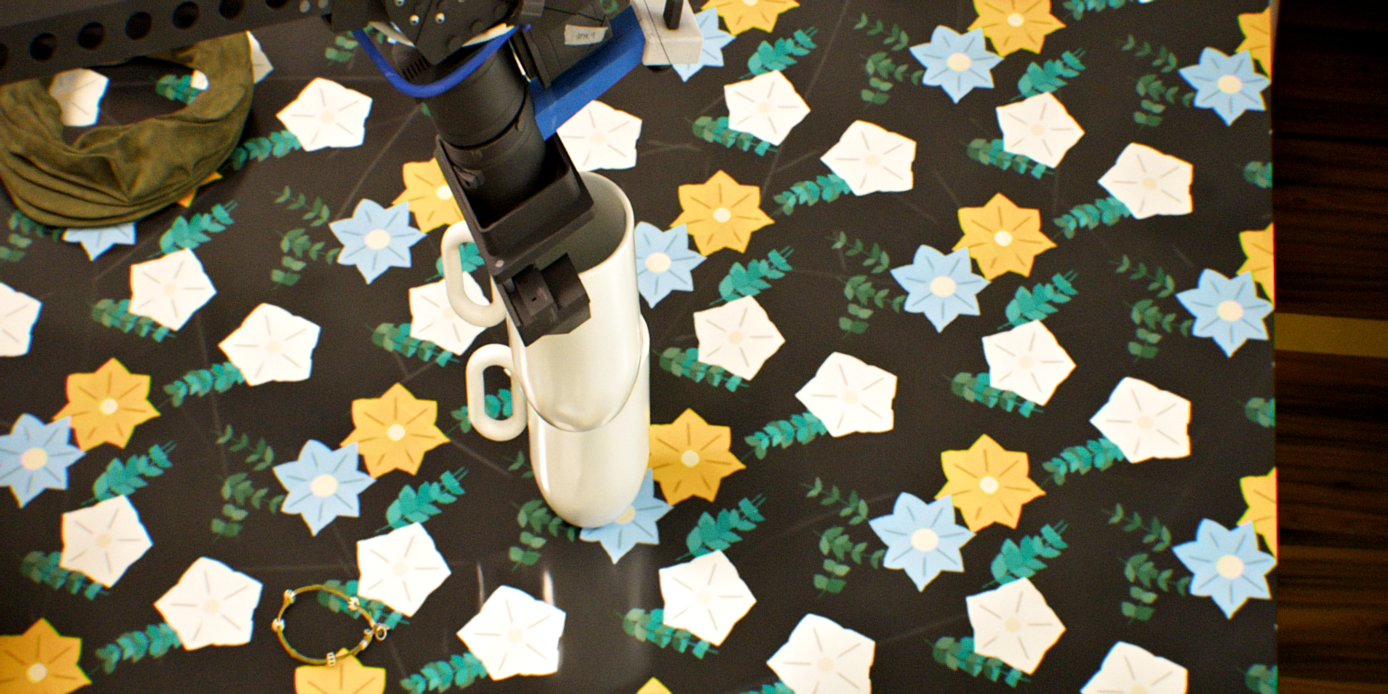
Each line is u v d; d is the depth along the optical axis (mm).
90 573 2351
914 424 2431
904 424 2431
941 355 2472
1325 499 3438
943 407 2441
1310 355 3562
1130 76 2655
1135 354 2471
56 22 1861
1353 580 3372
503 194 2052
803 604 2329
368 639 2308
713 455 2414
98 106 2645
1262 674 2288
